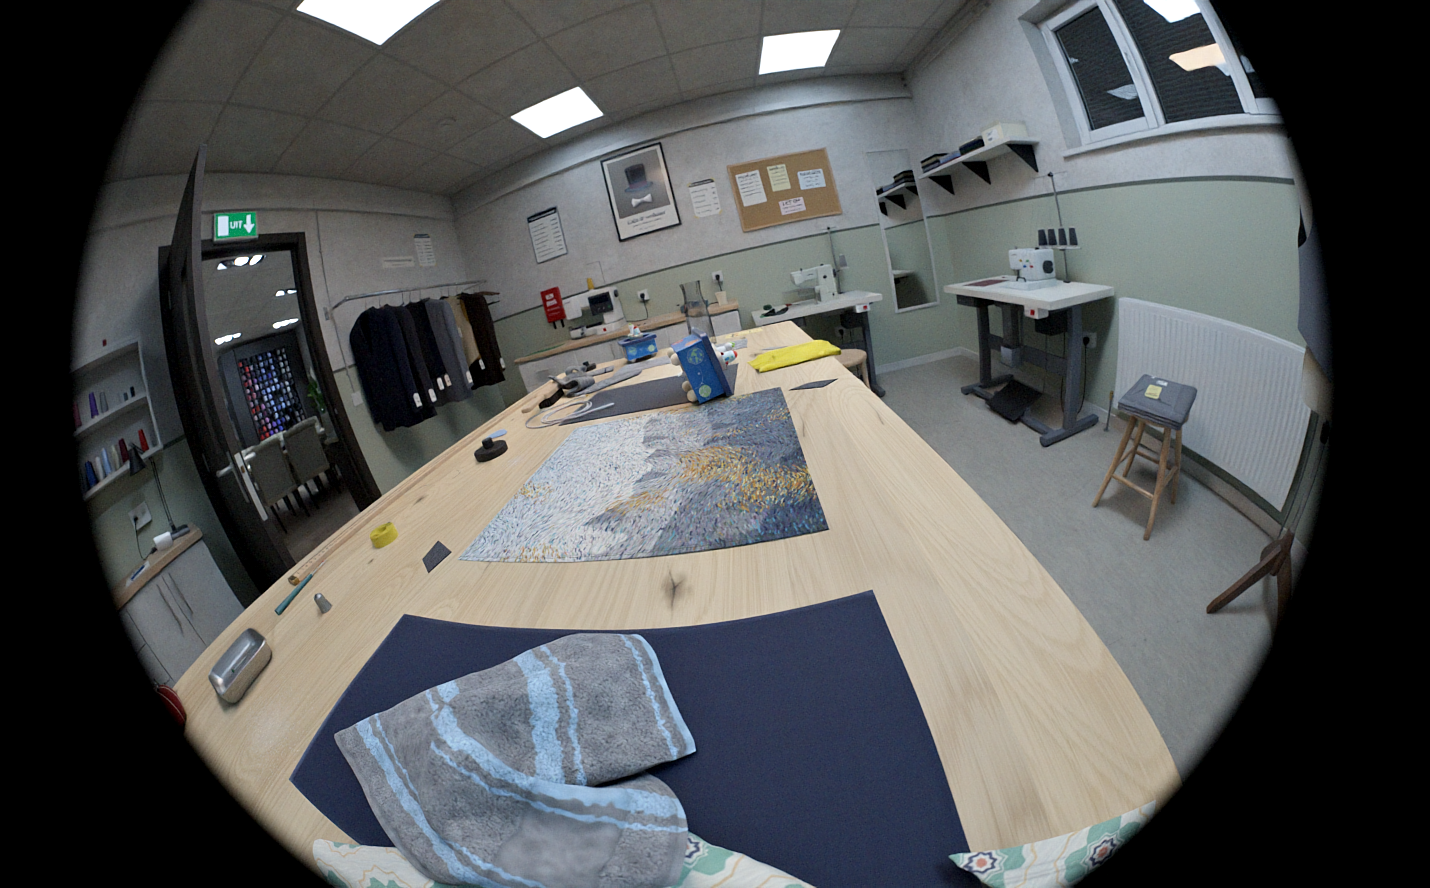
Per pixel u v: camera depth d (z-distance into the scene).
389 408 1.832
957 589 0.175
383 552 0.344
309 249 1.456
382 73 1.024
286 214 1.238
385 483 1.881
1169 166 0.538
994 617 0.144
